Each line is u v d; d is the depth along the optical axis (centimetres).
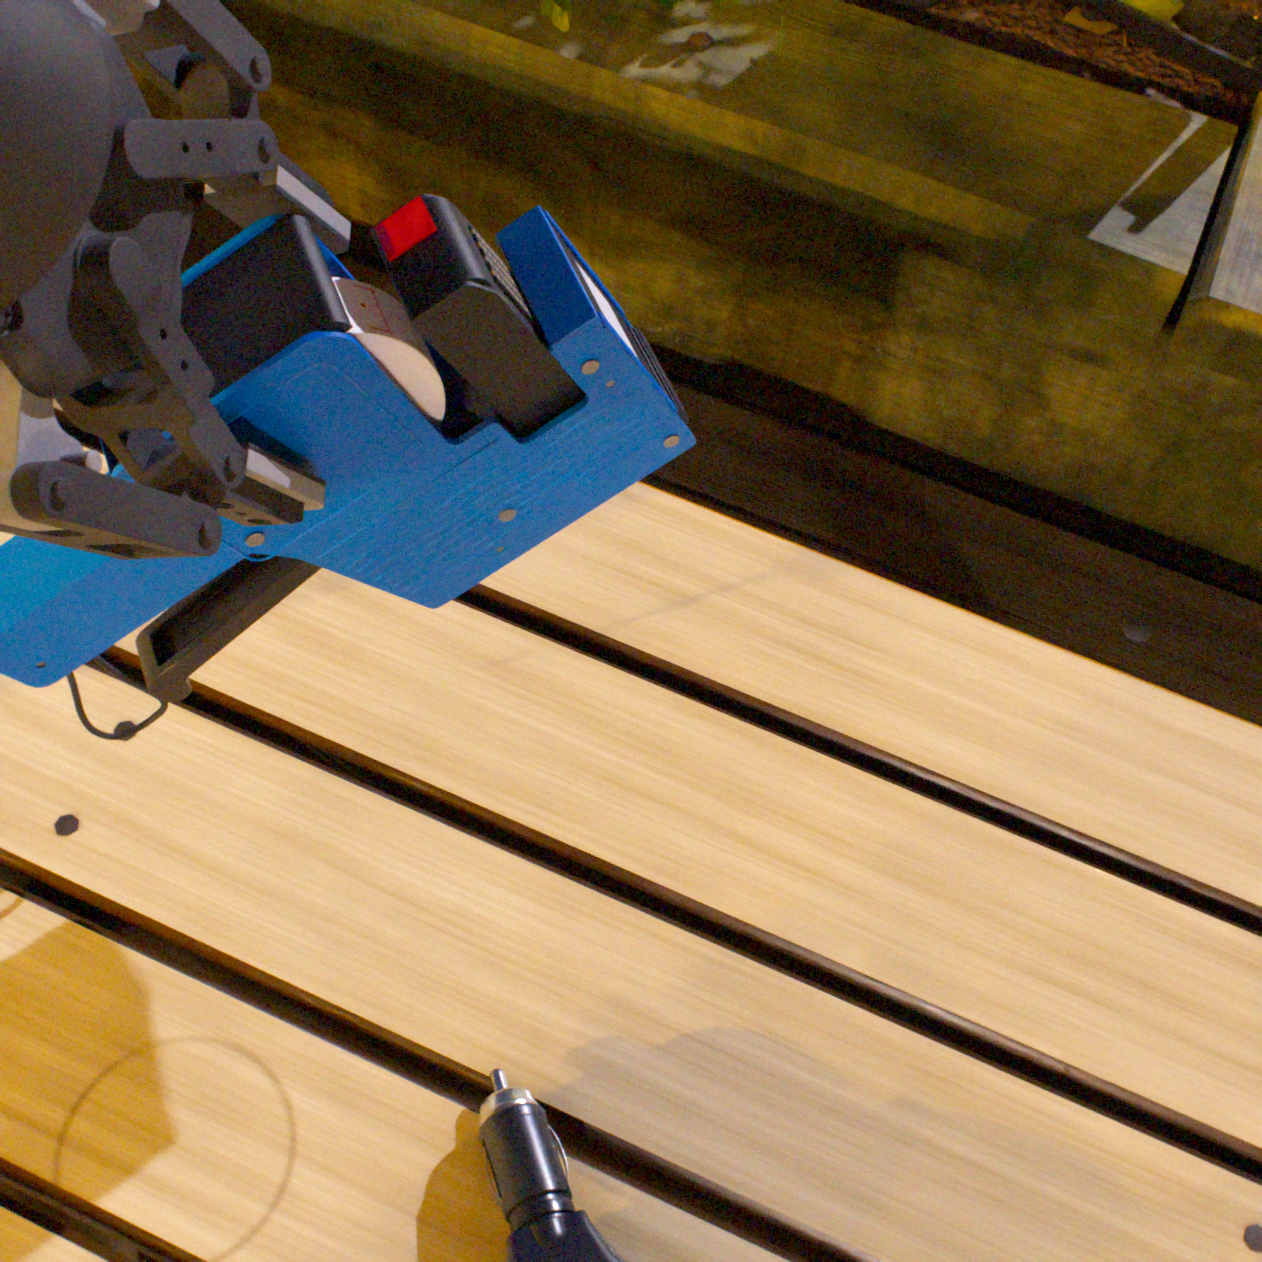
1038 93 92.2
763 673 58.5
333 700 56.5
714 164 91.9
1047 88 92.5
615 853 54.1
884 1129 49.7
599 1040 50.6
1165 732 58.5
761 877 54.0
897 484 102.3
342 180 109.9
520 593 59.7
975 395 101.0
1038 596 98.3
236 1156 47.8
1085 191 88.0
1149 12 98.5
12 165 27.5
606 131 93.4
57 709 55.5
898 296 97.1
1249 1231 48.8
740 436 103.5
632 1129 49.1
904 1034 51.4
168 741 55.2
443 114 101.0
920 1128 49.8
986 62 93.3
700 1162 48.7
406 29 93.6
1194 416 94.9
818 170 89.1
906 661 59.3
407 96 101.1
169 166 33.7
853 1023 51.5
